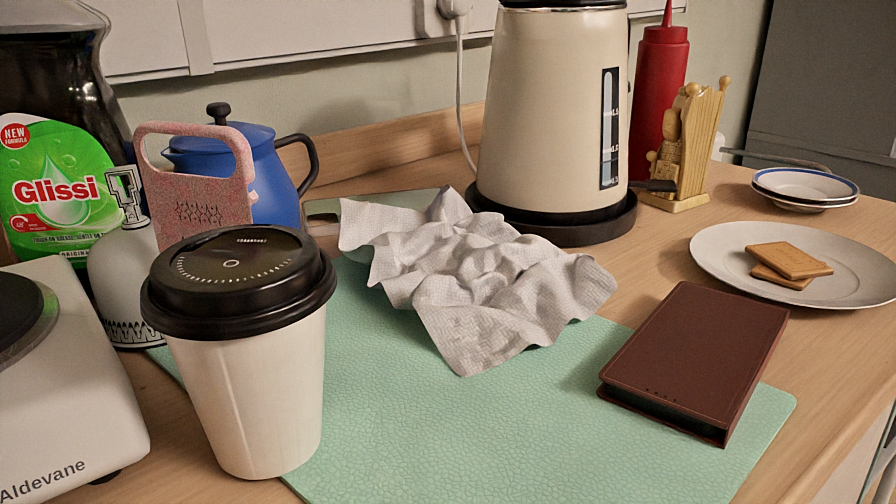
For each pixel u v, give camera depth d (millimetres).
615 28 550
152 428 378
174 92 645
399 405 387
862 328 465
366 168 796
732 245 579
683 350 409
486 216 554
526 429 366
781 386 405
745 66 1434
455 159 853
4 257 567
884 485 1110
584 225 587
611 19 544
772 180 708
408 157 835
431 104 871
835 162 1375
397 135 811
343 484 330
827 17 1306
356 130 769
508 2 577
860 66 1287
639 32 1130
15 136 457
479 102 895
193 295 273
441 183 766
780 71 1407
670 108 649
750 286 508
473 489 326
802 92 1385
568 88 552
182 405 396
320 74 746
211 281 285
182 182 383
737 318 443
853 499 755
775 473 339
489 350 426
